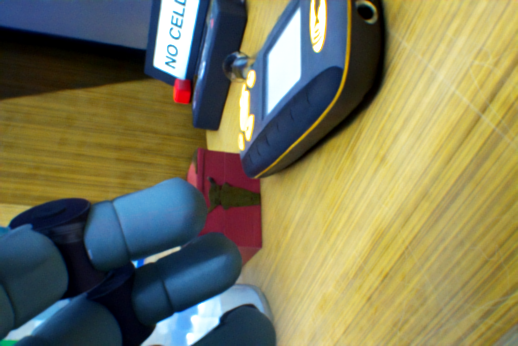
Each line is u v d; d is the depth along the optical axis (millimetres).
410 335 141
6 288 72
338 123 188
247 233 291
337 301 188
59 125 517
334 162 204
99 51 644
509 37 116
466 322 120
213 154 307
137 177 492
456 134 131
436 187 137
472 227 122
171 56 482
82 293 86
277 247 264
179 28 460
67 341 86
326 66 163
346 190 190
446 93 137
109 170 488
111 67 624
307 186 231
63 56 613
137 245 88
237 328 102
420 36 153
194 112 455
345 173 193
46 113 525
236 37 401
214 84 429
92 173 479
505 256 110
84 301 93
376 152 171
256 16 366
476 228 120
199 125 459
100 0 586
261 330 102
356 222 180
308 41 176
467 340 119
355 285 176
